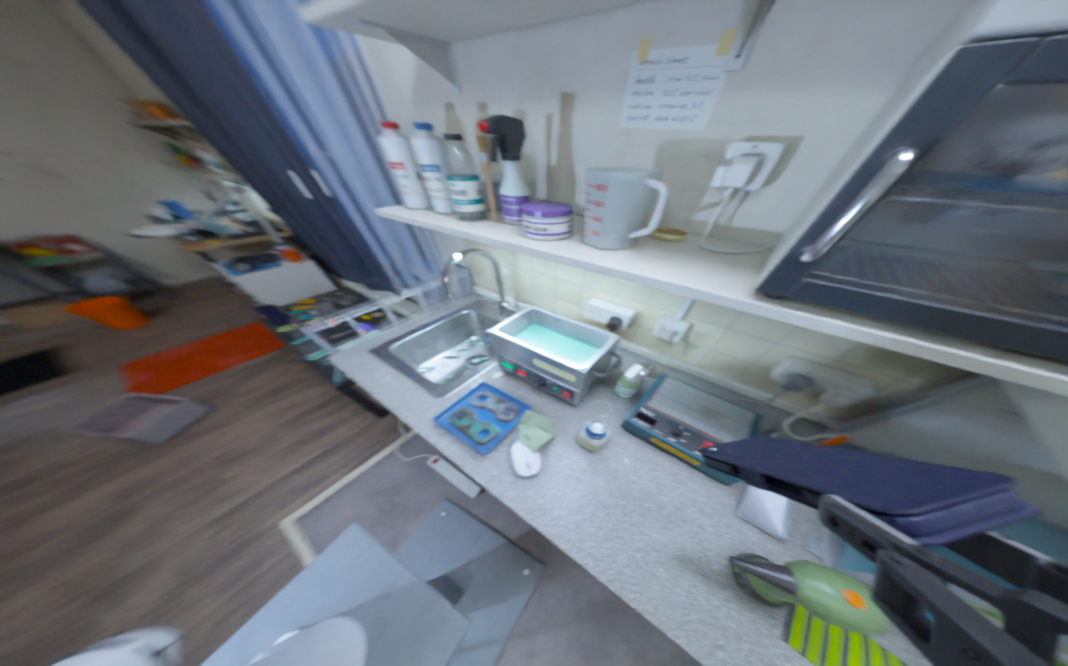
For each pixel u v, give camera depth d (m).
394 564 0.519
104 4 0.948
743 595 0.398
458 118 0.634
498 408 0.649
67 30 1.790
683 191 0.482
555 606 0.897
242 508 1.119
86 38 1.766
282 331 1.481
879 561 0.105
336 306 1.704
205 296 2.547
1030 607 0.085
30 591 0.911
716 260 0.410
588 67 0.436
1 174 1.870
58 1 1.579
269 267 1.663
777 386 0.648
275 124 0.992
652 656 0.813
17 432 1.387
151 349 1.923
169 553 0.997
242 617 0.868
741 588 0.402
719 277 0.360
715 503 0.497
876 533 0.124
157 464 1.262
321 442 1.361
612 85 0.435
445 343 1.029
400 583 0.497
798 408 0.644
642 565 0.424
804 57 0.318
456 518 1.088
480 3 0.365
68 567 0.962
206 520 1.083
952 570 0.101
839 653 0.350
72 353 1.879
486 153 0.467
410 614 0.465
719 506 0.493
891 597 0.100
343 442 1.363
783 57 0.326
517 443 0.563
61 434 1.381
